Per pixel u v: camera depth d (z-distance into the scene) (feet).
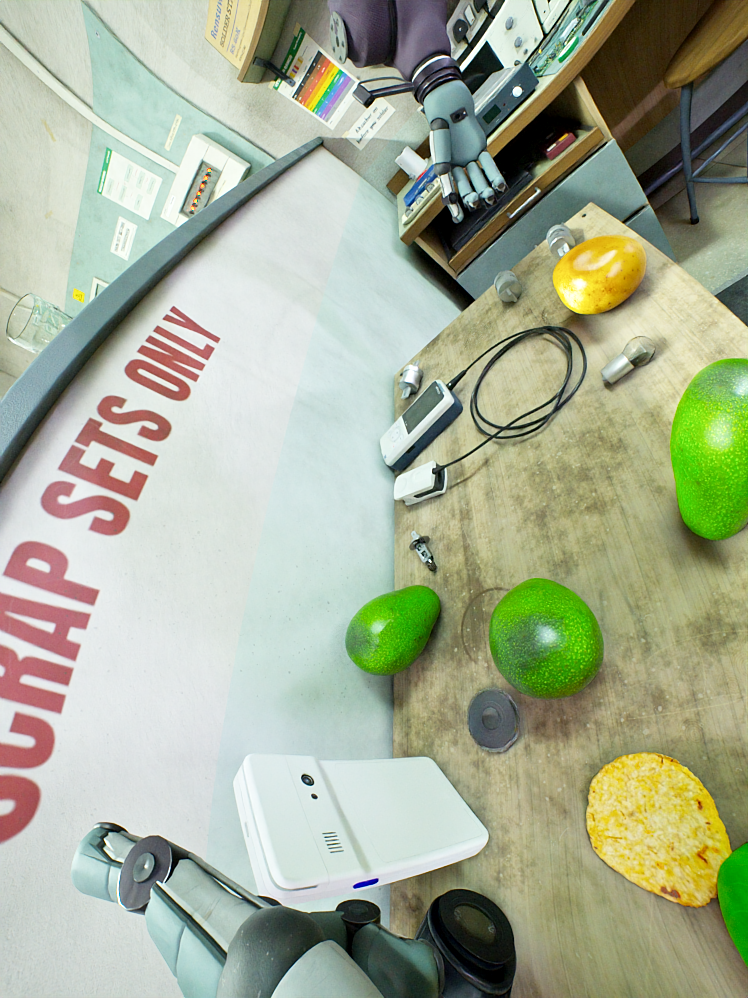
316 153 3.358
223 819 0.657
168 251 1.195
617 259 0.797
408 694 1.033
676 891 0.380
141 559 0.805
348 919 0.252
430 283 3.472
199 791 0.658
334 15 0.919
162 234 4.509
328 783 0.635
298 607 1.029
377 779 0.709
